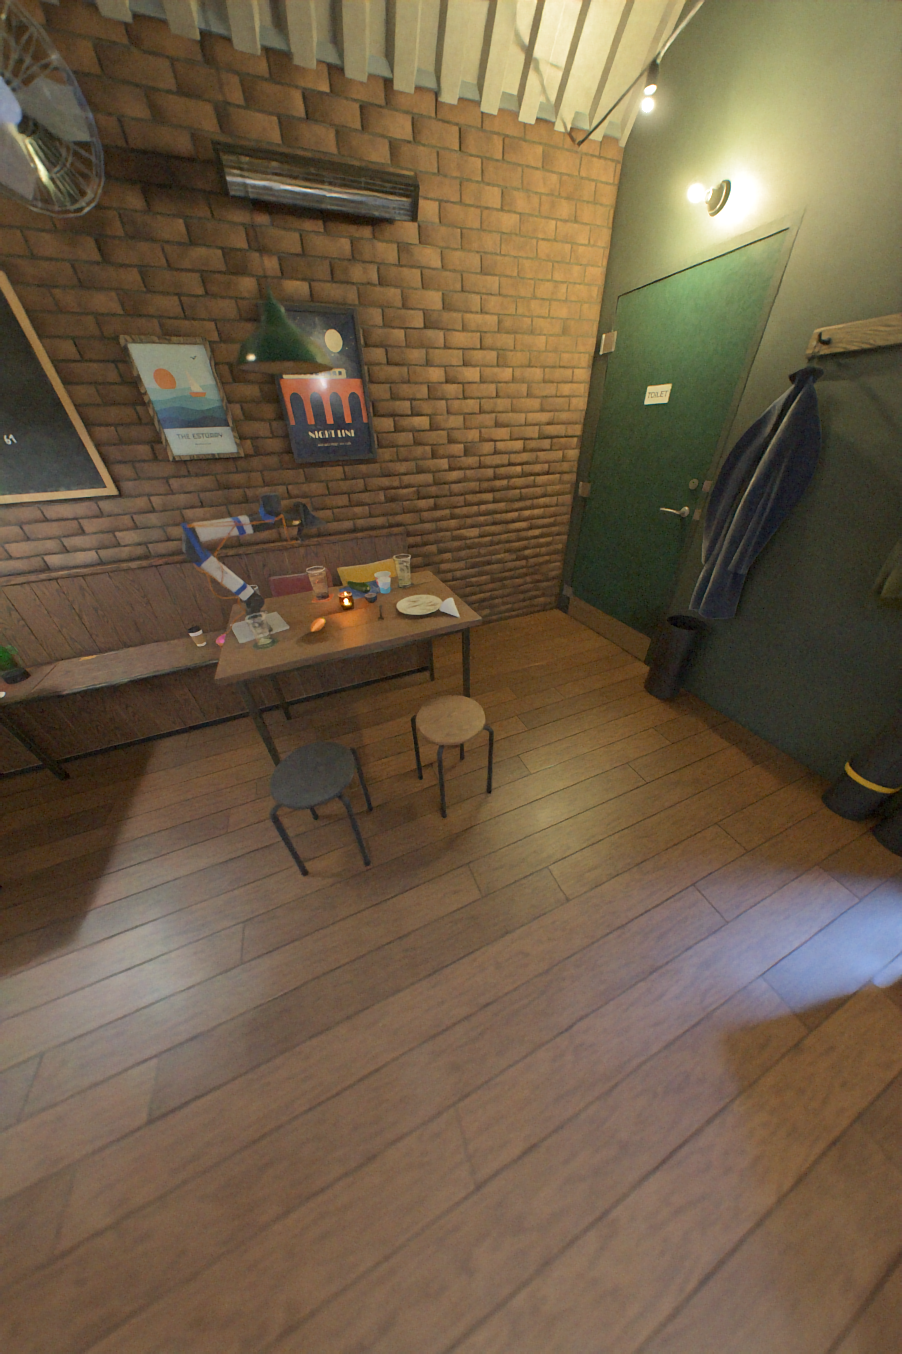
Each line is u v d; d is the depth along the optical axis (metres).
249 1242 0.771
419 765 1.704
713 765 1.777
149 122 1.302
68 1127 0.908
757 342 1.530
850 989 1.074
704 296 1.671
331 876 1.398
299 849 1.492
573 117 1.698
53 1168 0.858
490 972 1.136
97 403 1.600
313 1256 0.755
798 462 1.476
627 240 1.928
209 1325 0.701
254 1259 0.755
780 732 1.820
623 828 1.520
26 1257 0.766
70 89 1.082
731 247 1.533
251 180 1.391
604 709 2.147
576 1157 0.846
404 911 1.288
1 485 1.610
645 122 1.717
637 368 2.053
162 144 1.332
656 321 1.895
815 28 1.197
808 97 1.245
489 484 2.472
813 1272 0.723
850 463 1.365
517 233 1.847
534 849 1.459
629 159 1.821
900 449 1.246
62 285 1.408
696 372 1.779
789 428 1.421
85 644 1.978
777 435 1.451
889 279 1.182
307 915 1.288
